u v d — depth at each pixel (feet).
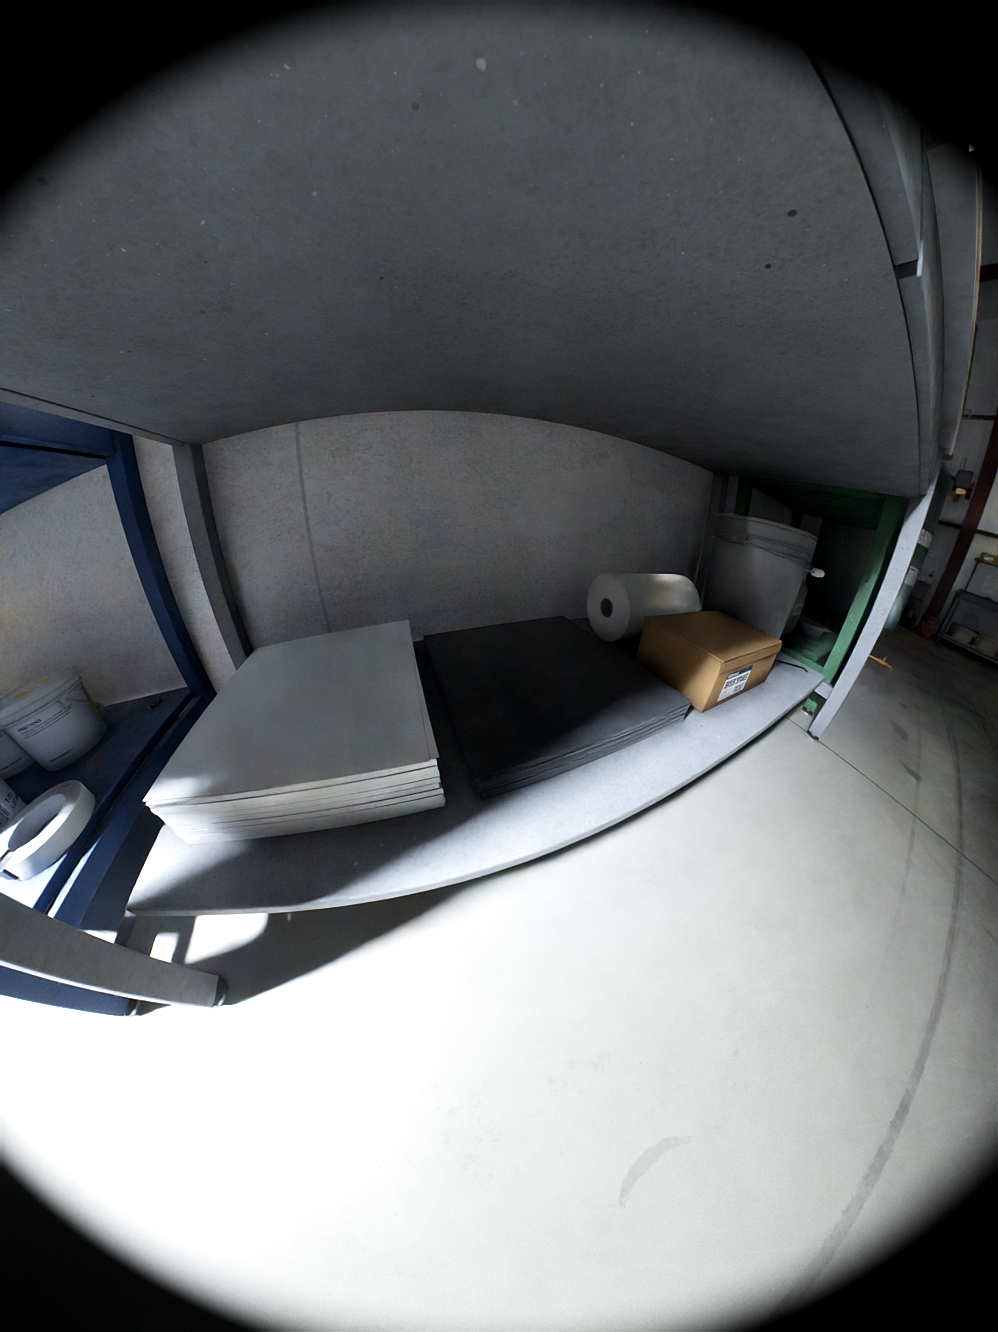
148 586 1.142
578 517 2.362
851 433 0.637
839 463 0.971
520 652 1.800
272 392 0.777
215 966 0.639
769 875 1.087
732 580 1.931
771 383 0.604
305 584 1.860
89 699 0.950
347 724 0.995
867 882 0.812
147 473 0.932
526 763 1.034
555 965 0.913
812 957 0.640
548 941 1.014
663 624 1.690
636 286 0.375
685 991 0.717
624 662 1.701
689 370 0.729
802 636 2.721
